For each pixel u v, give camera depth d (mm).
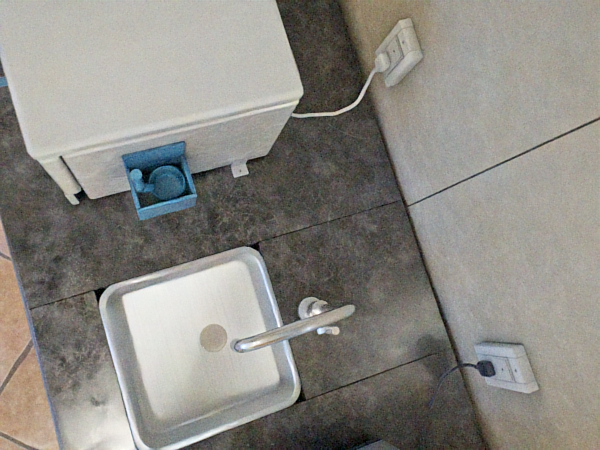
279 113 877
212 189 1114
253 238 1115
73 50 768
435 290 1182
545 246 823
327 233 1145
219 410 1185
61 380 1013
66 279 1039
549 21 707
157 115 776
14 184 1047
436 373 1145
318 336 1111
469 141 926
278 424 1072
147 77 781
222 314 1217
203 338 1200
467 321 1093
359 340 1125
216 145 946
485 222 946
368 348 1126
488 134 875
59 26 769
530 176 812
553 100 734
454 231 1046
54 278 1036
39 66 756
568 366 851
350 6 1200
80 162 819
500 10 781
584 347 807
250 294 1234
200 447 1040
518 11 750
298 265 1124
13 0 763
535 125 775
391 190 1185
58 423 1003
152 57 787
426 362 1144
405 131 1118
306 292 1119
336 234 1149
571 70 694
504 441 1090
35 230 1042
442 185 1041
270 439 1065
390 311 1146
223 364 1202
